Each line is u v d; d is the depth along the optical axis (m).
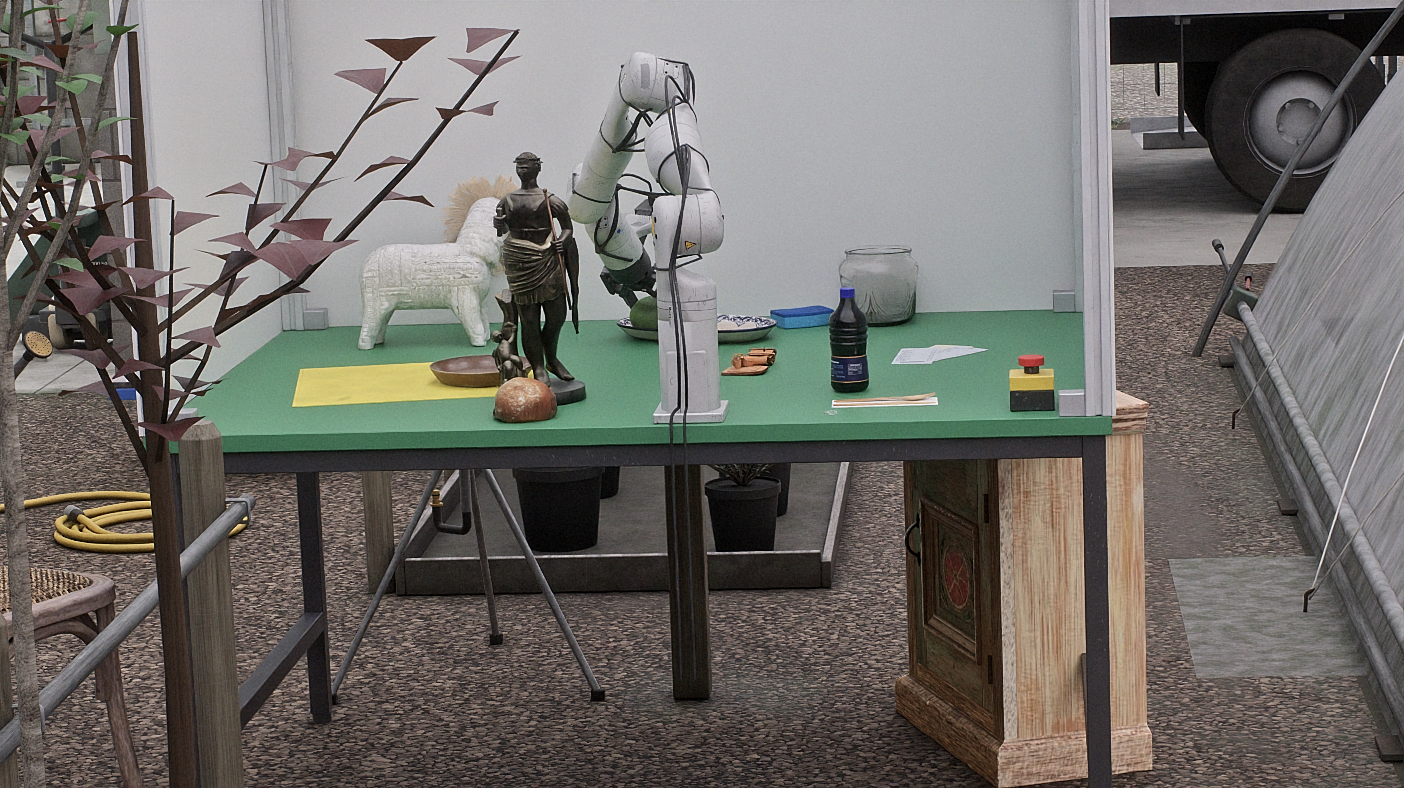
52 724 6.478
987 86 6.120
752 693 6.503
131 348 10.115
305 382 5.710
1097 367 5.137
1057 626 5.834
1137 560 5.856
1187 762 5.941
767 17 6.135
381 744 6.253
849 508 8.117
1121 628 5.869
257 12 6.136
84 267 3.987
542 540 7.586
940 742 6.101
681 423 5.219
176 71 5.545
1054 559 5.813
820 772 5.968
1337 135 13.043
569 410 5.365
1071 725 5.872
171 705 4.057
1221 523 7.801
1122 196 13.815
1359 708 6.237
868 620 7.031
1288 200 13.050
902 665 6.664
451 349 6.000
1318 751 5.976
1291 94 13.010
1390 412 7.298
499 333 5.444
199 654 4.857
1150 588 7.210
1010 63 6.109
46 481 8.825
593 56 6.177
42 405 9.954
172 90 5.516
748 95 6.163
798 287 6.218
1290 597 7.067
